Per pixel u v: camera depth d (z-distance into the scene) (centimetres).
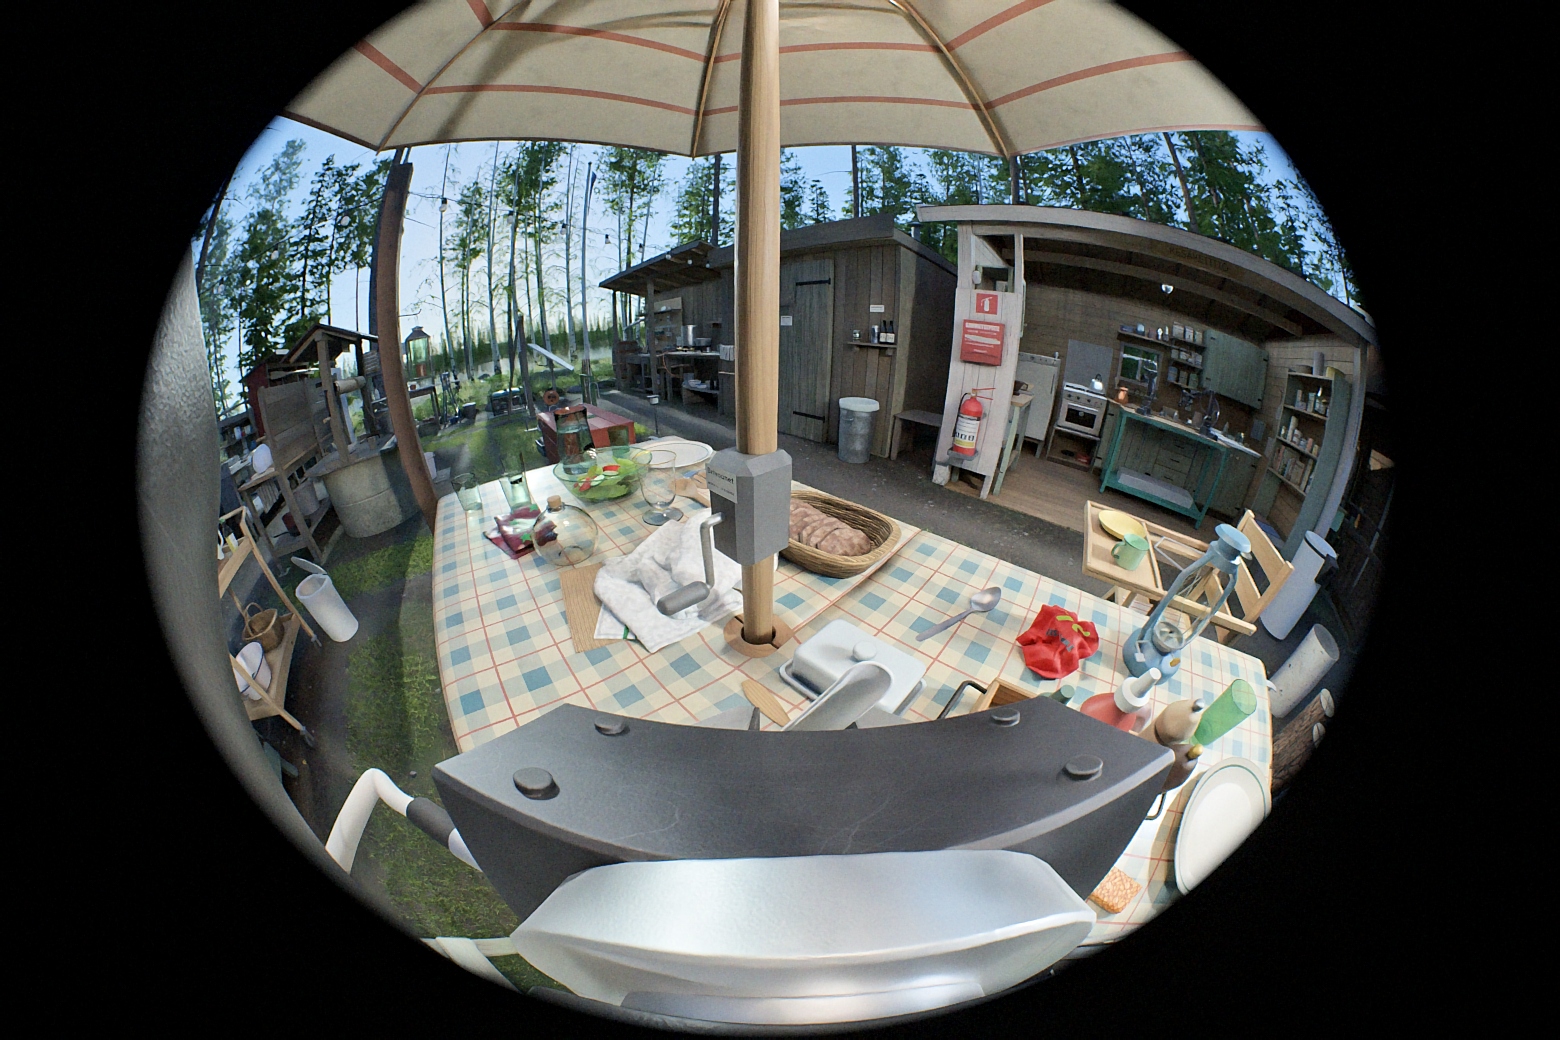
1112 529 59.0
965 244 182.7
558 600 49.8
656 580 51.2
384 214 58.6
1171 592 25.1
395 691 68.6
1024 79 28.2
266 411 70.6
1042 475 280.3
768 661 41.6
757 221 23.8
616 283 575.3
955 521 209.1
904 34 27.6
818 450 335.3
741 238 24.9
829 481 268.0
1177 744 8.5
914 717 31.9
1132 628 35.6
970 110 54.2
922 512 221.3
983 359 197.4
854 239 240.4
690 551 56.7
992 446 217.9
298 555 113.0
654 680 37.7
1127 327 227.4
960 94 48.0
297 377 219.7
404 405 103.2
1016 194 557.4
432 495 123.2
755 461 32.0
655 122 74.6
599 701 33.5
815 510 71.6
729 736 5.4
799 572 59.6
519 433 404.5
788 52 42.7
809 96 63.6
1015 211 126.2
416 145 34.1
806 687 36.9
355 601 102.3
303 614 74.0
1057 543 176.8
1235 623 23.0
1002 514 215.0
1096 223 96.9
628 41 30.4
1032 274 299.2
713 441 359.4
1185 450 191.4
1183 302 169.4
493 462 305.1
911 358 295.7
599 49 30.5
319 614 66.3
